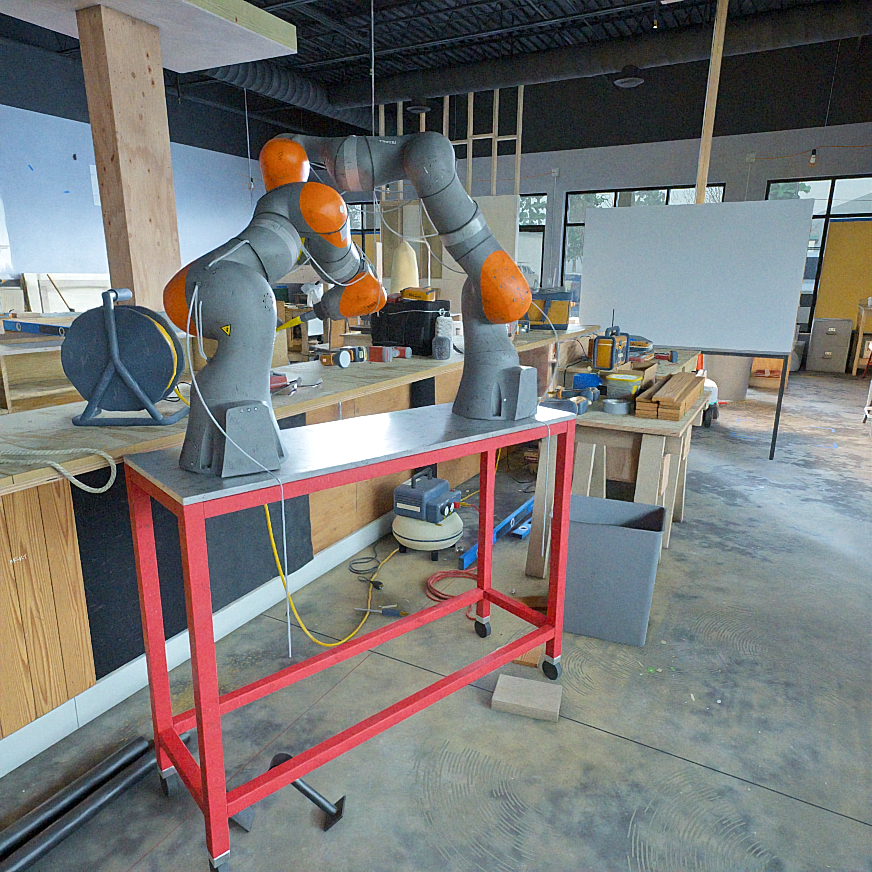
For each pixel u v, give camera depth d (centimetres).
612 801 173.8
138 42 383.5
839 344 914.6
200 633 132.6
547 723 202.7
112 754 183.0
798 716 208.1
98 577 200.2
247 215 1229.3
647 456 276.2
